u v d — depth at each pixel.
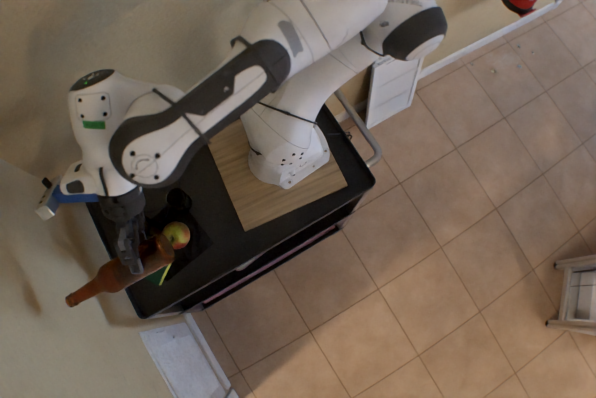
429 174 2.009
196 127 0.473
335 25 0.479
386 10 0.530
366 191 1.104
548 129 2.066
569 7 2.269
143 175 0.484
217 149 1.135
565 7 2.269
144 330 1.238
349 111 1.149
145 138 0.465
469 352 1.804
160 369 1.165
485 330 1.827
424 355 1.807
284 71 0.476
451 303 1.861
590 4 2.277
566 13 2.257
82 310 0.920
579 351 1.786
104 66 0.843
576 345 1.794
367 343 1.825
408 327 1.839
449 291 1.874
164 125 0.466
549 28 2.227
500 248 1.918
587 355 1.780
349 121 2.077
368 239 1.937
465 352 1.805
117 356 0.958
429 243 1.929
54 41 0.696
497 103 2.101
